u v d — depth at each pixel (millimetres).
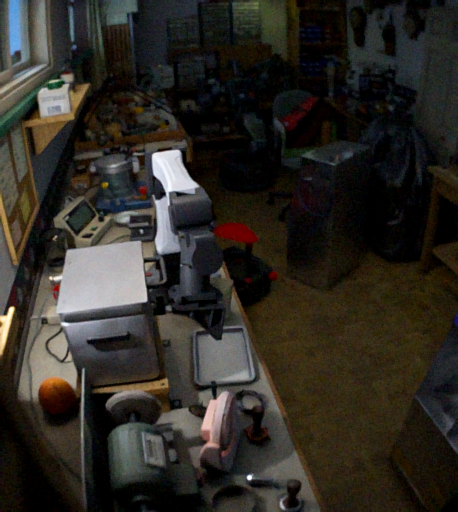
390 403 1967
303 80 5042
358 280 2904
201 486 728
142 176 2209
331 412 1961
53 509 194
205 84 4303
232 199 4135
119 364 851
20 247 1198
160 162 972
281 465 795
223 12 4308
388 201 2869
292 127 3546
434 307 2590
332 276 2816
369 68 4287
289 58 4832
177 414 924
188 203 836
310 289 2845
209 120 4837
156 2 4344
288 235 2860
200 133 4583
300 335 2462
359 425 1873
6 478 135
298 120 3505
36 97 1417
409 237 2964
